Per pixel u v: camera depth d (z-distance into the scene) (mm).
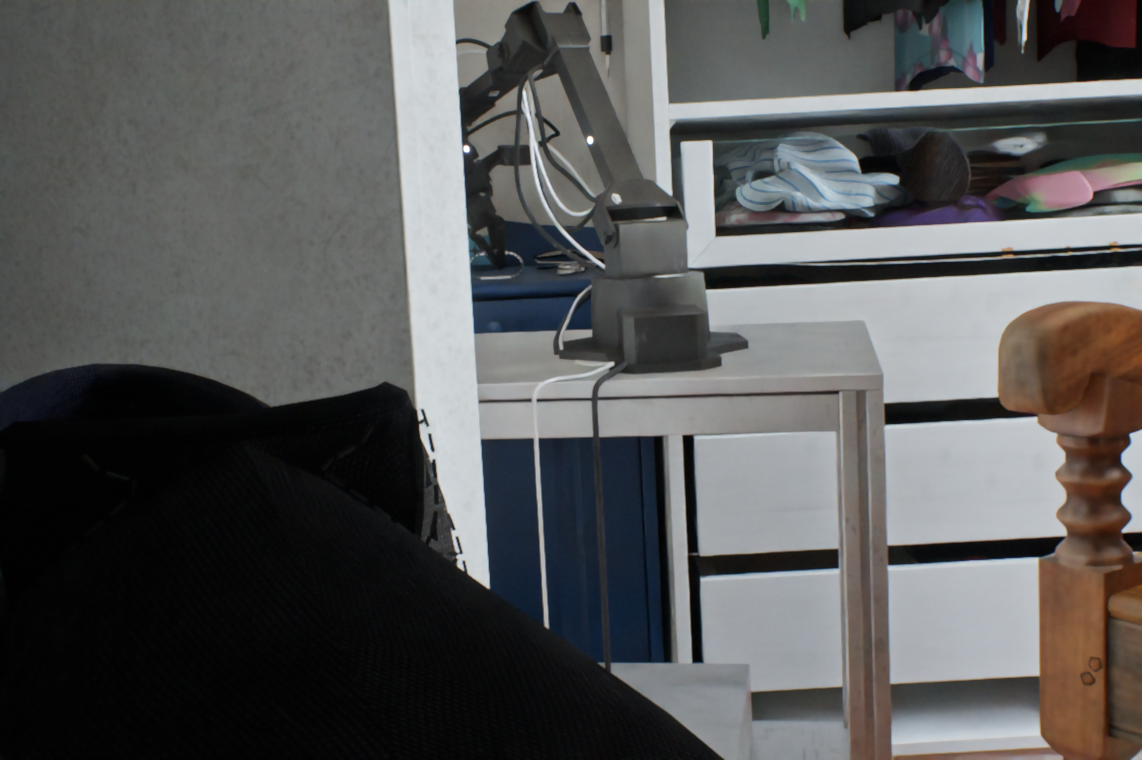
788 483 1841
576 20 1629
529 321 1905
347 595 142
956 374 1825
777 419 1289
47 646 139
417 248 595
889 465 1840
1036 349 902
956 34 1955
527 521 1948
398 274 594
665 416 1306
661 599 2141
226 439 166
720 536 1849
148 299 712
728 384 1290
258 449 166
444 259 625
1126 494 1850
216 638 134
